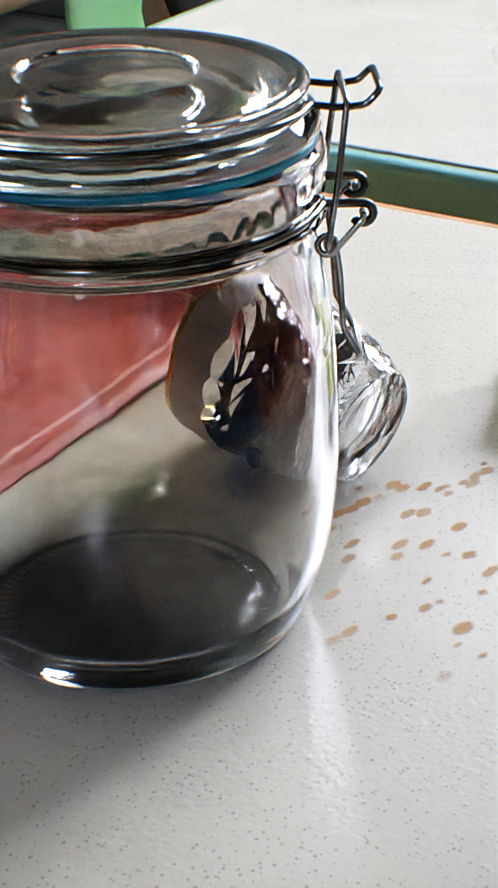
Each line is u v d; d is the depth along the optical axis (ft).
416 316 2.521
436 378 2.361
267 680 1.812
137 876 1.577
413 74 3.416
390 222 2.811
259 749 1.720
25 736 1.746
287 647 1.859
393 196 3.054
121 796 1.667
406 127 3.172
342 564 1.989
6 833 1.629
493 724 1.744
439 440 2.220
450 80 3.381
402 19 3.715
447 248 2.720
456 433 2.234
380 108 3.260
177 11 9.930
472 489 2.119
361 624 1.891
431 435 2.231
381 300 2.569
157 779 1.686
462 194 2.991
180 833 1.622
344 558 1.999
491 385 2.340
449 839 1.608
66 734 1.746
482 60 3.475
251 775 1.688
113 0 4.099
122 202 1.598
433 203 3.022
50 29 10.099
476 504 2.090
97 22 4.047
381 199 3.067
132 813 1.647
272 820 1.634
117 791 1.673
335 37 3.618
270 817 1.638
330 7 3.800
